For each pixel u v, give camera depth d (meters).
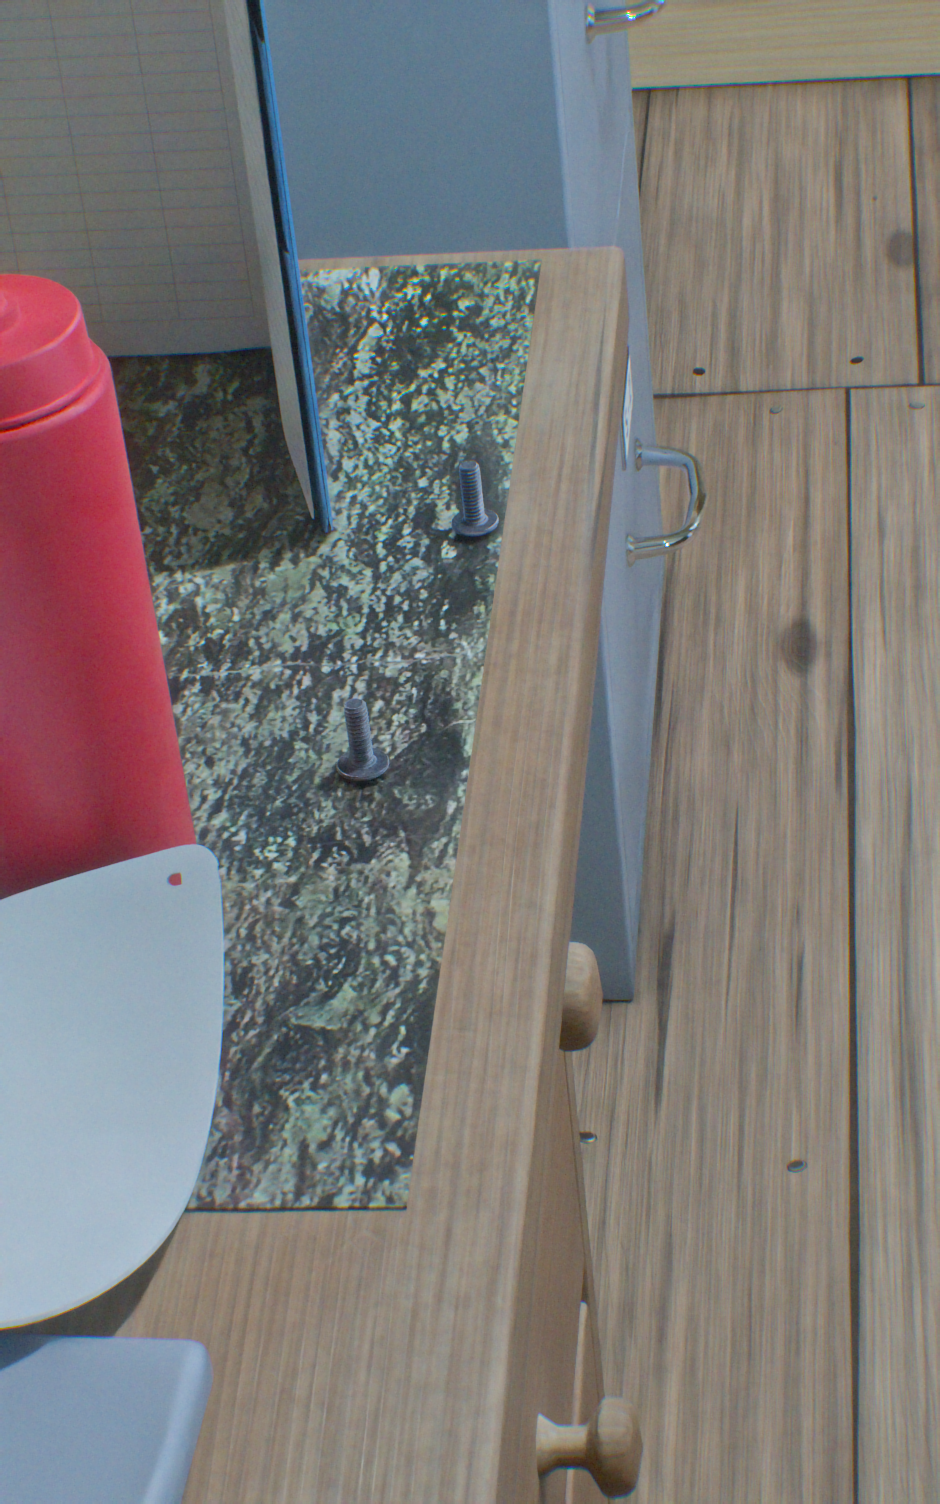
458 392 1.097
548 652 0.975
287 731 0.954
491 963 0.865
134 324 1.127
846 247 2.778
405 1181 0.802
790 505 2.472
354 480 1.059
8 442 0.783
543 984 0.858
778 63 3.021
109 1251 0.771
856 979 2.043
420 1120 0.820
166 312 1.123
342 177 1.748
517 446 1.068
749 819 2.178
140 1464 0.717
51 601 0.808
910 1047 1.988
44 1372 0.741
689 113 3.003
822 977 2.047
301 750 0.946
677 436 2.566
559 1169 1.278
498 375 1.103
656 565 2.334
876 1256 1.856
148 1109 0.820
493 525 1.023
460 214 1.754
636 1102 1.972
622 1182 1.919
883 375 2.608
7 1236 0.788
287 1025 0.852
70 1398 0.734
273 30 1.705
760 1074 1.982
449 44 1.702
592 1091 1.983
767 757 2.229
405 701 0.960
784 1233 1.875
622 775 2.001
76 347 0.790
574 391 1.092
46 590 0.806
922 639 2.320
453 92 1.716
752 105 3.004
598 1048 2.013
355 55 1.709
